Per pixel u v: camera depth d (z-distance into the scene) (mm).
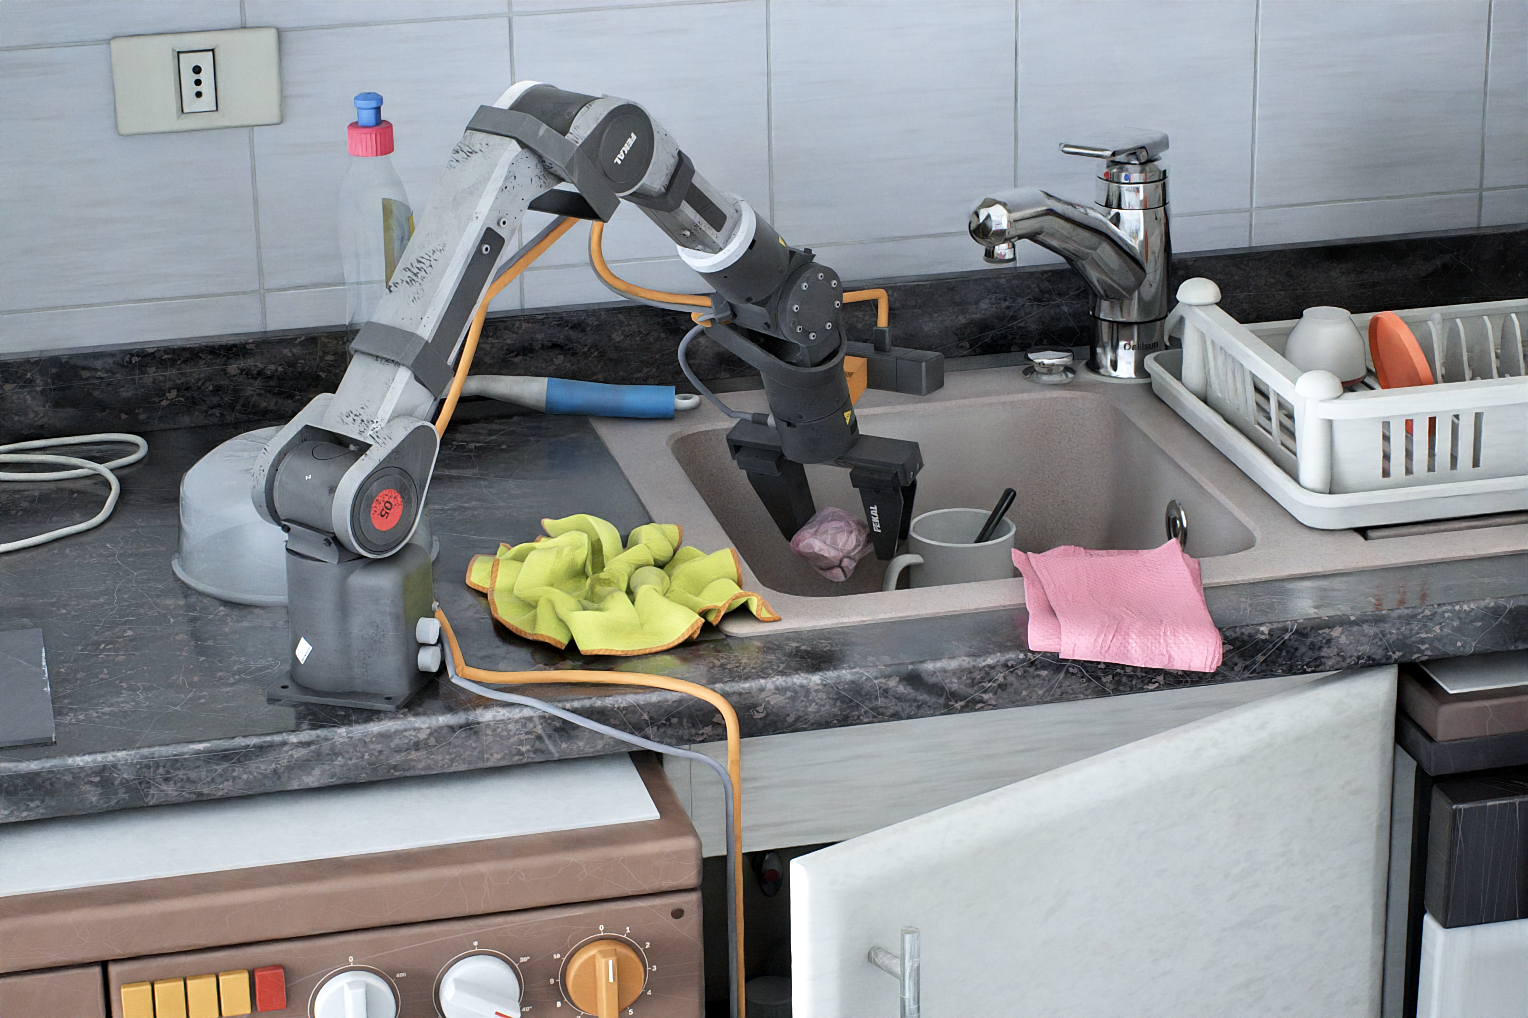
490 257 2197
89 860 2090
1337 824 2340
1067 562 2338
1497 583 2337
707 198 2344
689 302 2439
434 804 2156
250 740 2134
